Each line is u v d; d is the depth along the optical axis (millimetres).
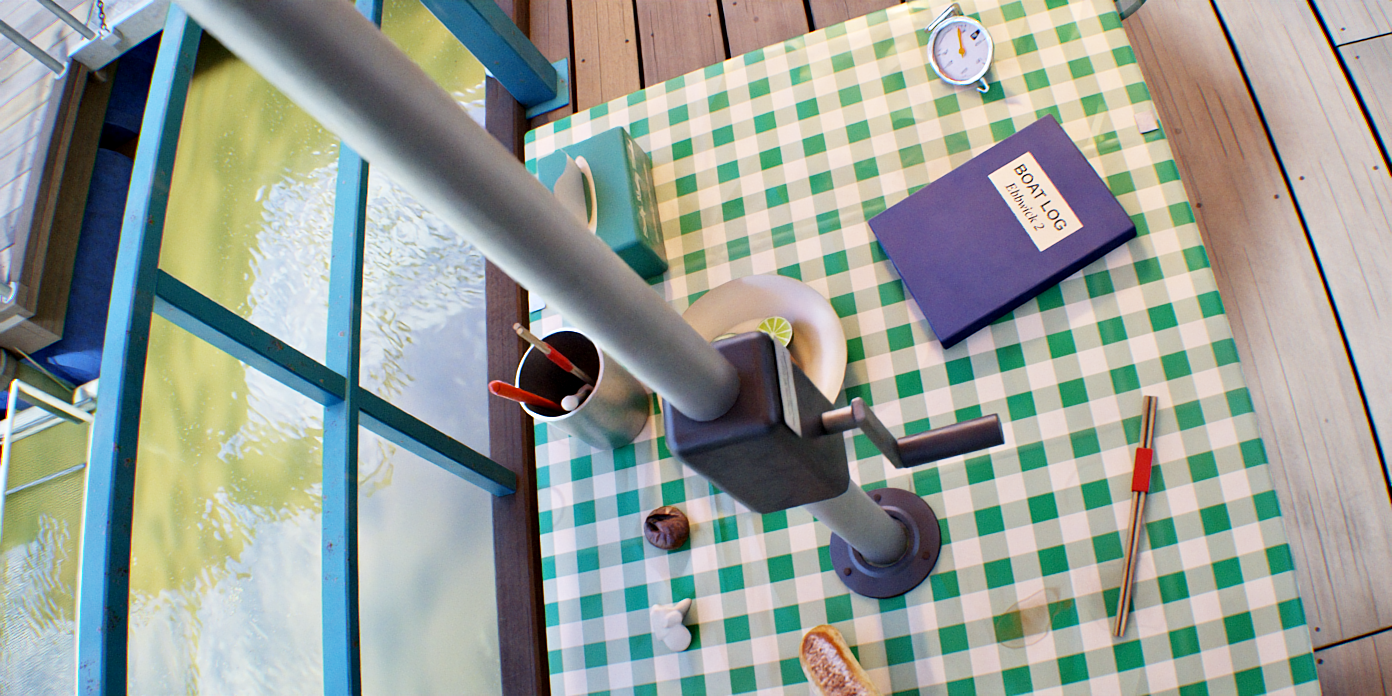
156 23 3426
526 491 2088
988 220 1129
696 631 1118
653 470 1199
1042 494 1037
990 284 1104
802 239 1229
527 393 1137
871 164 1230
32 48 3298
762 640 1089
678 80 1374
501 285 2277
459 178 471
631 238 1219
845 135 1256
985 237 1124
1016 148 1145
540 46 2558
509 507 2086
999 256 1111
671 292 1268
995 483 1058
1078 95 1164
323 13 384
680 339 645
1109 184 1116
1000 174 1141
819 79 1296
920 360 1129
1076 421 1048
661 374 654
